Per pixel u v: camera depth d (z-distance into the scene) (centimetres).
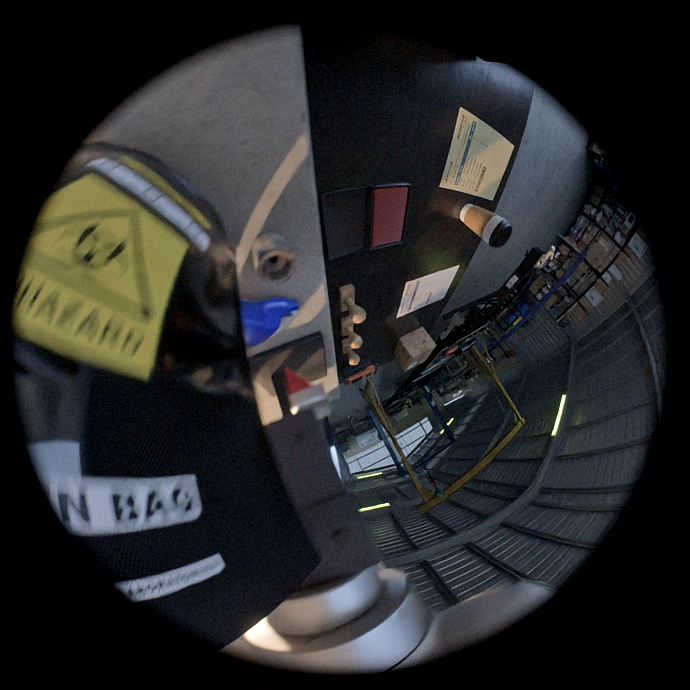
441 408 1432.8
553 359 503.8
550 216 181.3
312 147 13.9
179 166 6.6
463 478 309.4
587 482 106.8
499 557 114.8
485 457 321.9
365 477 957.5
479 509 287.2
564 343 447.6
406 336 70.6
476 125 12.7
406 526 338.2
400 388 558.9
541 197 134.4
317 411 11.7
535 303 539.3
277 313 20.7
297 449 8.2
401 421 1381.3
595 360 253.7
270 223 13.9
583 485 111.4
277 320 20.6
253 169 9.5
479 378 990.0
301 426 9.1
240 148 7.7
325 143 13.9
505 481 331.3
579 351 349.1
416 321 65.2
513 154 17.2
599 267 225.1
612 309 218.3
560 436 252.9
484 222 24.9
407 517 388.8
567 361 400.5
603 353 226.8
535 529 122.3
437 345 319.3
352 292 35.9
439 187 23.2
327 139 13.6
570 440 217.0
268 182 10.9
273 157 9.3
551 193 128.8
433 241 34.3
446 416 1385.8
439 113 11.7
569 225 244.1
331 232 24.7
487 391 974.7
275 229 14.6
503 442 335.7
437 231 32.2
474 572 111.5
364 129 13.3
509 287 181.6
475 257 208.5
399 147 16.2
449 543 197.0
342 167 17.2
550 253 124.2
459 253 41.2
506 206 139.4
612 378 164.9
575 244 256.3
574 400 277.4
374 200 21.5
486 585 76.7
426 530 290.3
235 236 13.4
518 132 12.2
